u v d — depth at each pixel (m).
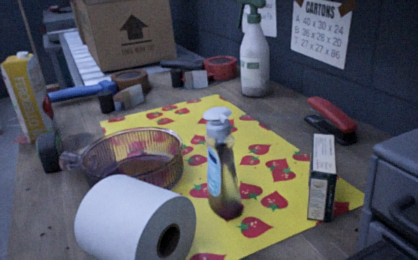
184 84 1.094
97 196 0.421
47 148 0.659
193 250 0.470
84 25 1.436
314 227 0.494
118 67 1.306
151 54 1.341
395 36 0.651
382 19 0.667
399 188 0.317
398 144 0.329
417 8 0.598
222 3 1.257
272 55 1.045
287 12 0.927
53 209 0.576
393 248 0.344
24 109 0.757
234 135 0.761
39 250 0.494
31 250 0.495
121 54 1.293
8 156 2.476
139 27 1.282
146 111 0.921
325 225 0.496
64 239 0.510
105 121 0.881
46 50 2.188
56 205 0.585
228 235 0.490
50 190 0.626
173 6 1.755
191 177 0.626
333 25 0.785
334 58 0.808
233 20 1.213
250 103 0.922
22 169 0.700
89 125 0.869
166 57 1.371
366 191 0.357
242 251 0.462
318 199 0.482
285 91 0.982
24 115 0.762
